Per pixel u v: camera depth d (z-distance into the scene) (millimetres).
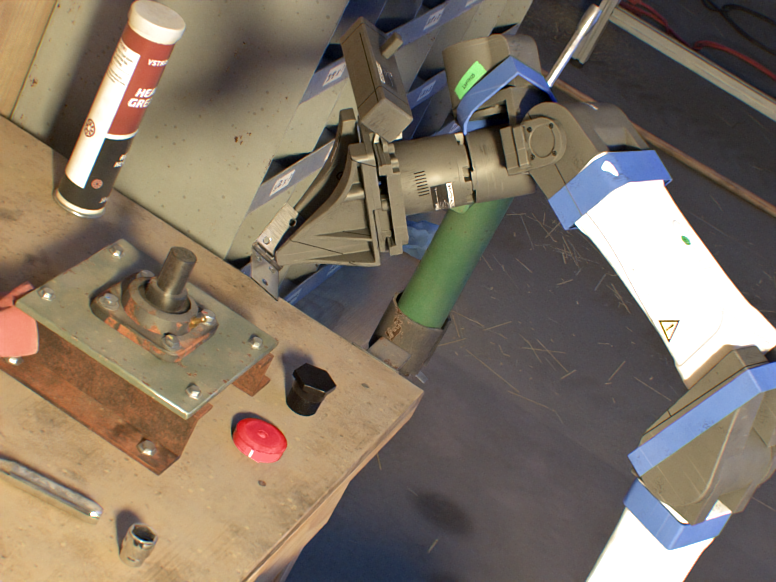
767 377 1281
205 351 1765
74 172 1957
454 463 3632
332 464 1815
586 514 3691
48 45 2113
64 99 2129
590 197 1363
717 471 1301
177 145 2094
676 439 1315
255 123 2049
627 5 6391
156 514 1637
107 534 1588
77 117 2130
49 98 2135
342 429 1872
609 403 4095
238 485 1722
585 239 4730
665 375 4319
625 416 4080
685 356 1325
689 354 1322
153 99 2086
